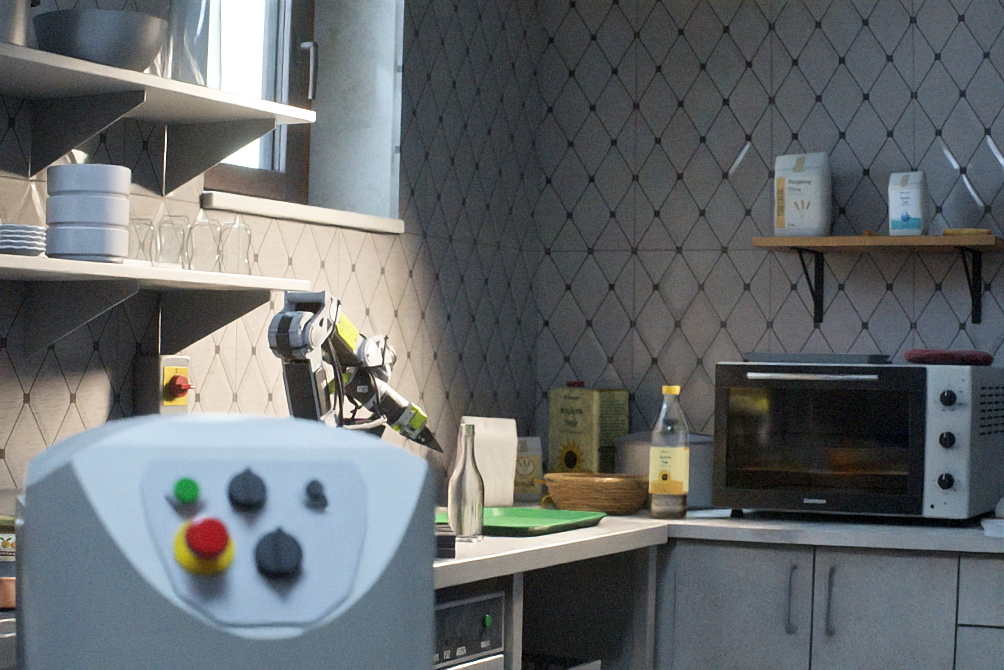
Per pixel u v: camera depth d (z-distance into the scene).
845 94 4.190
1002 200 4.010
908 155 4.116
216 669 1.128
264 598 1.146
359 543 1.187
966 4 4.057
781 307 4.250
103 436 1.206
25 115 2.879
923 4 4.105
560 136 4.529
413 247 3.997
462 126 4.189
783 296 4.249
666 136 4.397
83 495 1.152
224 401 3.381
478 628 3.009
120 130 3.099
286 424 1.245
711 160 4.342
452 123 4.147
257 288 3.030
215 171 3.689
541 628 3.881
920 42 4.107
